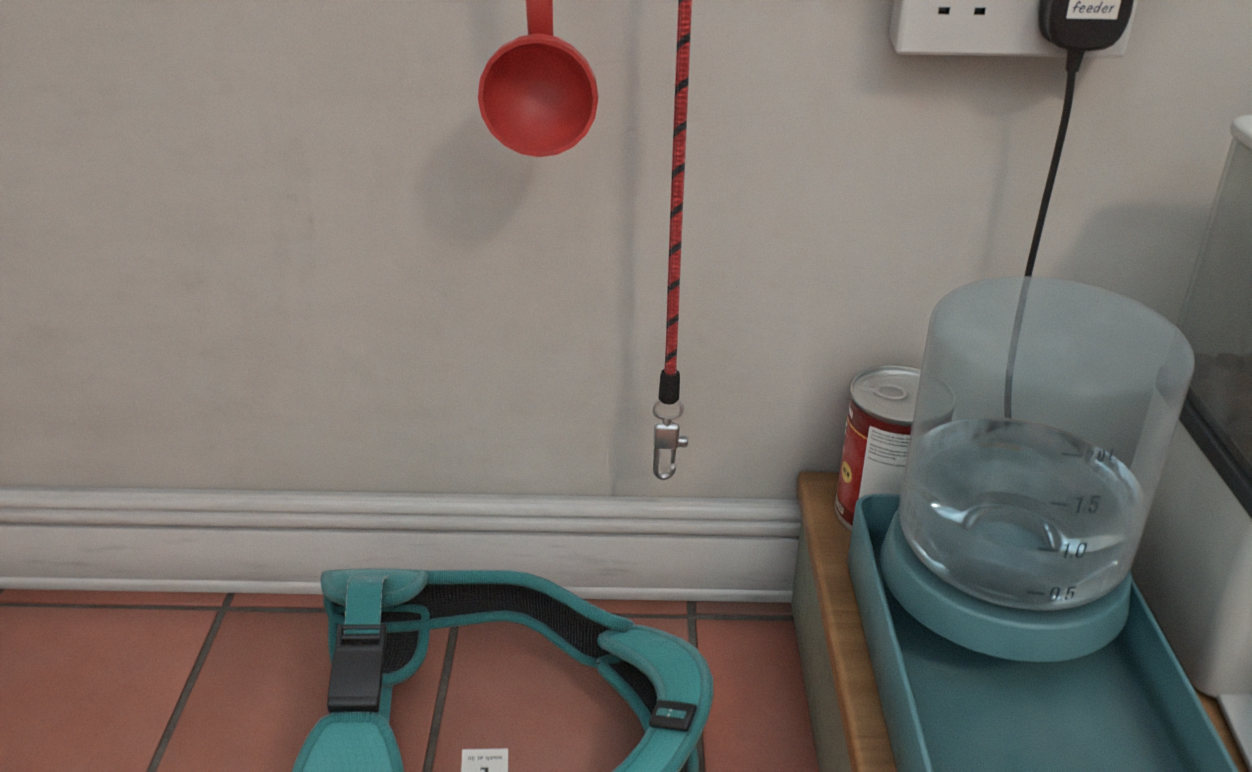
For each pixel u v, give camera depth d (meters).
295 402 0.917
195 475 0.955
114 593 0.995
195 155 0.811
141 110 0.795
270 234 0.842
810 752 0.858
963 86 0.779
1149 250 0.840
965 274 0.851
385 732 0.742
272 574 0.990
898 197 0.821
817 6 0.753
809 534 0.877
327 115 0.795
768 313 0.870
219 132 0.802
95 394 0.915
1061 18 0.696
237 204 0.830
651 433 0.928
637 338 0.883
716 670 0.927
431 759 0.850
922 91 0.781
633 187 0.819
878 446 0.824
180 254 0.851
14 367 0.903
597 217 0.832
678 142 0.742
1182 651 0.748
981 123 0.792
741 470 0.946
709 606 0.991
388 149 0.807
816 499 0.907
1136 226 0.830
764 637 0.960
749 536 0.967
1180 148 0.799
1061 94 0.781
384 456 0.943
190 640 0.949
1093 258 0.844
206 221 0.837
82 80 0.784
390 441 0.935
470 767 0.752
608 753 0.854
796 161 0.808
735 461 0.941
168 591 0.998
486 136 0.801
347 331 0.883
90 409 0.923
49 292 0.869
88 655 0.933
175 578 0.993
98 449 0.943
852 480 0.855
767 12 0.755
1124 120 0.790
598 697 0.901
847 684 0.741
